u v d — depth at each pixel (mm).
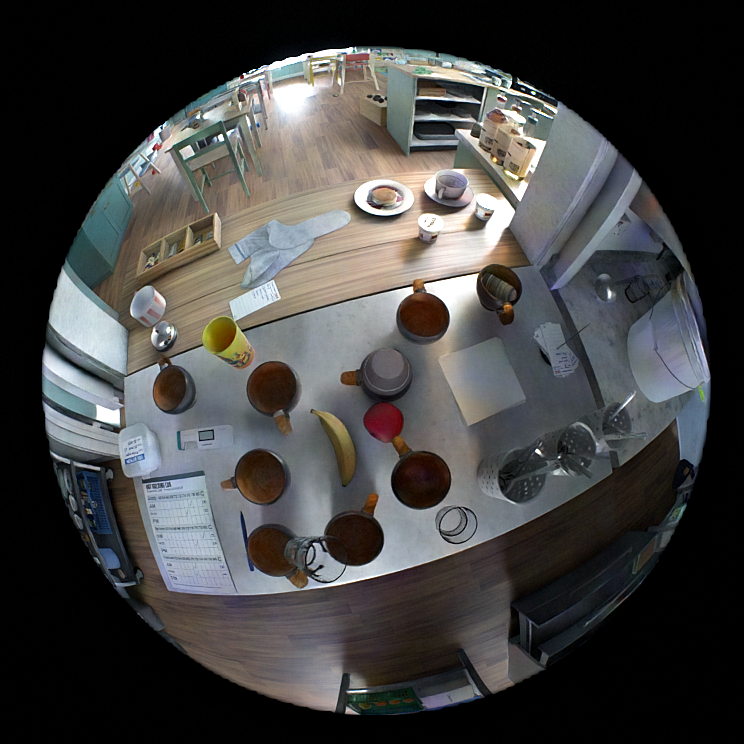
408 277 747
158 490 597
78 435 1043
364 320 715
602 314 735
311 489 617
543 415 659
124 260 1888
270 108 2542
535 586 1302
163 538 564
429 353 695
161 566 544
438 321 678
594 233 500
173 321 719
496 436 647
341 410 661
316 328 710
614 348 707
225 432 626
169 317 723
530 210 671
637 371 664
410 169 2064
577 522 1397
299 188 2001
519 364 690
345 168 2064
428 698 785
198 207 1995
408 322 692
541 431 649
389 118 2069
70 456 1128
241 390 671
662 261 818
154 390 586
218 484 614
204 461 626
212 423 650
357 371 629
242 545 579
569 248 659
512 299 648
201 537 573
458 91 1563
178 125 2876
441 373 683
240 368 678
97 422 1299
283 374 646
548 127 1718
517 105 597
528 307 731
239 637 1195
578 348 733
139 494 595
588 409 662
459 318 719
